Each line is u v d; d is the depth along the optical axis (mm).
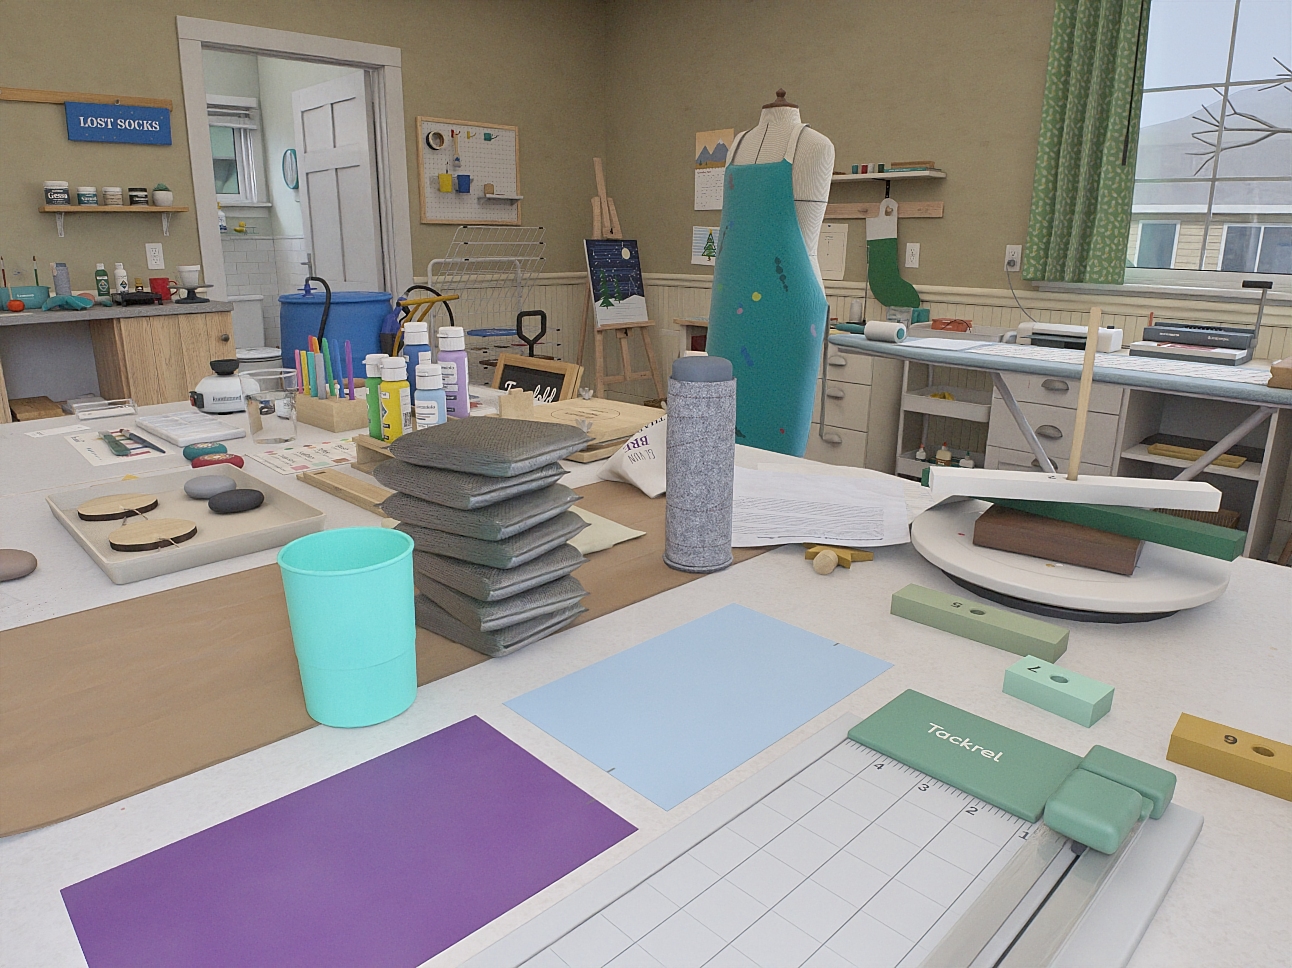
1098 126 3210
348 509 870
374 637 461
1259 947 319
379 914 341
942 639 588
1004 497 686
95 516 812
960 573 643
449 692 516
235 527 800
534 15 4750
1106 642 582
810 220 2370
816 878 347
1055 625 572
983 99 3579
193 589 662
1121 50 3045
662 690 520
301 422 1293
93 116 3359
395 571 462
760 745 462
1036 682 498
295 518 828
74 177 3389
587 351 5553
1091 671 542
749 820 383
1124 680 530
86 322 3497
